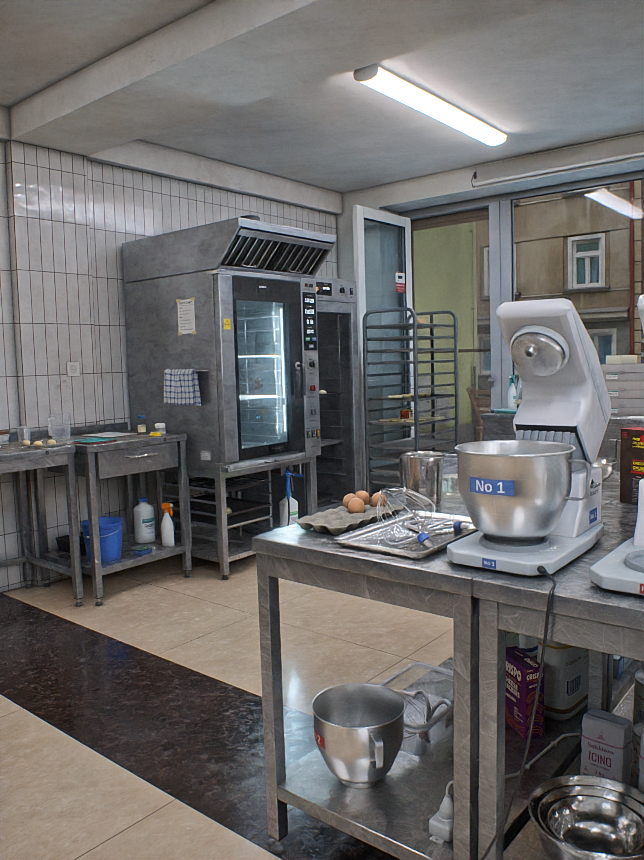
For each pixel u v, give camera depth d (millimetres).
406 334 5749
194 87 3254
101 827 1922
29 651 3165
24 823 1939
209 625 3449
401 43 2851
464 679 1397
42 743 2371
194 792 2082
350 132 4539
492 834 1386
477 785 1436
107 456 3772
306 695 2692
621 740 1645
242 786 2109
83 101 3421
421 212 6087
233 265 4068
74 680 2861
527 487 1344
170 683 2821
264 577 1732
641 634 1172
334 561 1577
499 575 1369
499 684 1359
